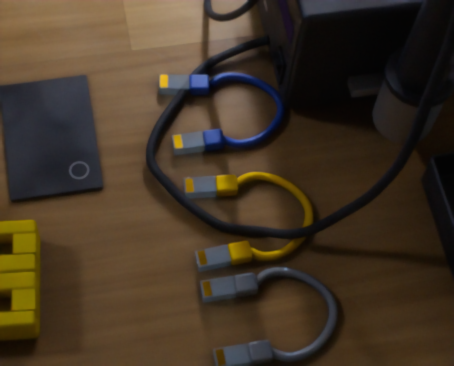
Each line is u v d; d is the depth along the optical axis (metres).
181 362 0.567
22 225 0.575
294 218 0.617
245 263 0.600
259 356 0.562
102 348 0.568
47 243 0.598
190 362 0.567
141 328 0.575
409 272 0.603
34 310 0.552
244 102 0.657
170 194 0.614
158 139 0.632
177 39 0.680
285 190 0.626
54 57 0.666
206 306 0.584
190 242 0.604
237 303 0.586
